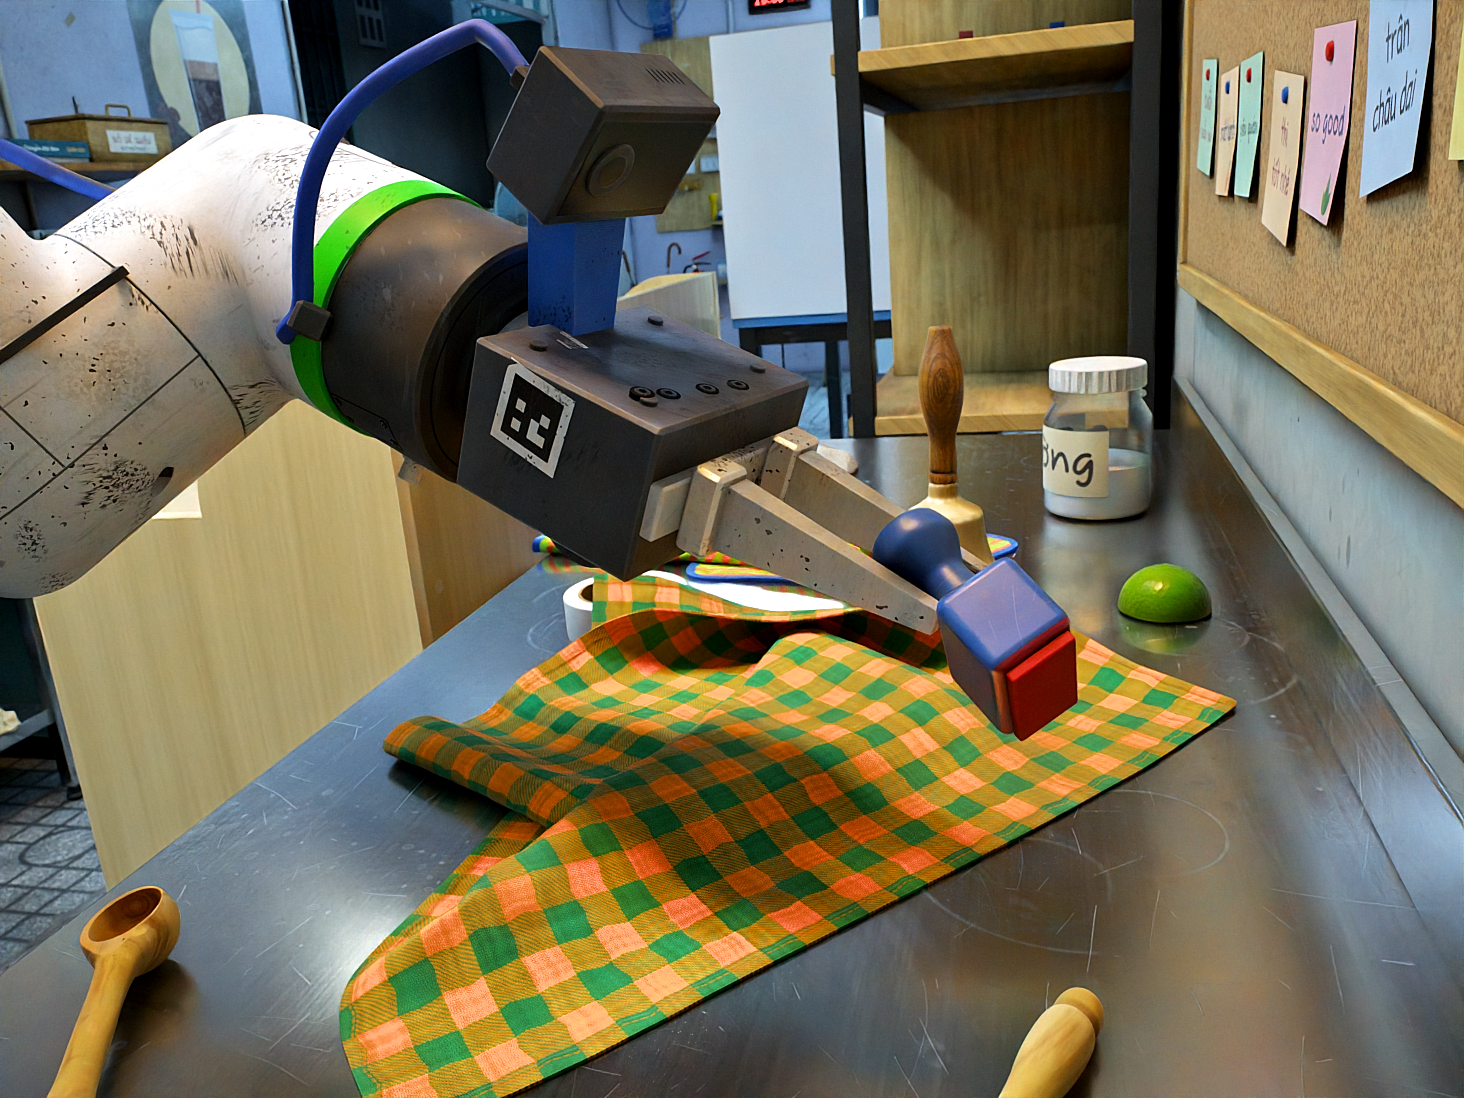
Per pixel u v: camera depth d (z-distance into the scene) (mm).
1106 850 429
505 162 387
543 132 375
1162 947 373
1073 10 1382
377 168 462
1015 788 475
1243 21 711
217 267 450
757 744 495
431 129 6756
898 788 475
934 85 1414
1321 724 510
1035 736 512
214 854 479
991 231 1474
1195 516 827
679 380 406
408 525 1265
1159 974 360
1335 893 393
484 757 503
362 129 6070
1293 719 516
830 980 370
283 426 1253
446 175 6923
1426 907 369
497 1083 336
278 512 1285
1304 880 401
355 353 429
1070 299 1474
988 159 1451
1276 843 424
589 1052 345
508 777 488
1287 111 577
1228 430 858
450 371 426
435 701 615
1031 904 400
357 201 441
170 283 441
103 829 1481
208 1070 353
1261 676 562
